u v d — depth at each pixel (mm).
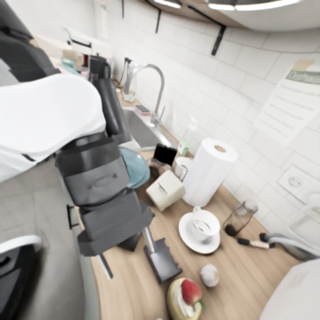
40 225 1287
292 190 574
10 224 1264
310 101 511
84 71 1406
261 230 653
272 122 596
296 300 385
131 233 264
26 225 1270
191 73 869
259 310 452
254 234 628
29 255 1000
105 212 244
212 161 533
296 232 589
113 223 252
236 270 503
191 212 629
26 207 1365
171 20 926
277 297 440
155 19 1036
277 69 562
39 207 1387
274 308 411
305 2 367
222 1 394
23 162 178
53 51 1532
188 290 372
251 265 528
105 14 1615
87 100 194
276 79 567
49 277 1091
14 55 466
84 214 232
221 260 515
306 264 509
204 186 592
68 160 209
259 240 613
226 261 516
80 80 188
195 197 629
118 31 1466
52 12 1734
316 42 508
